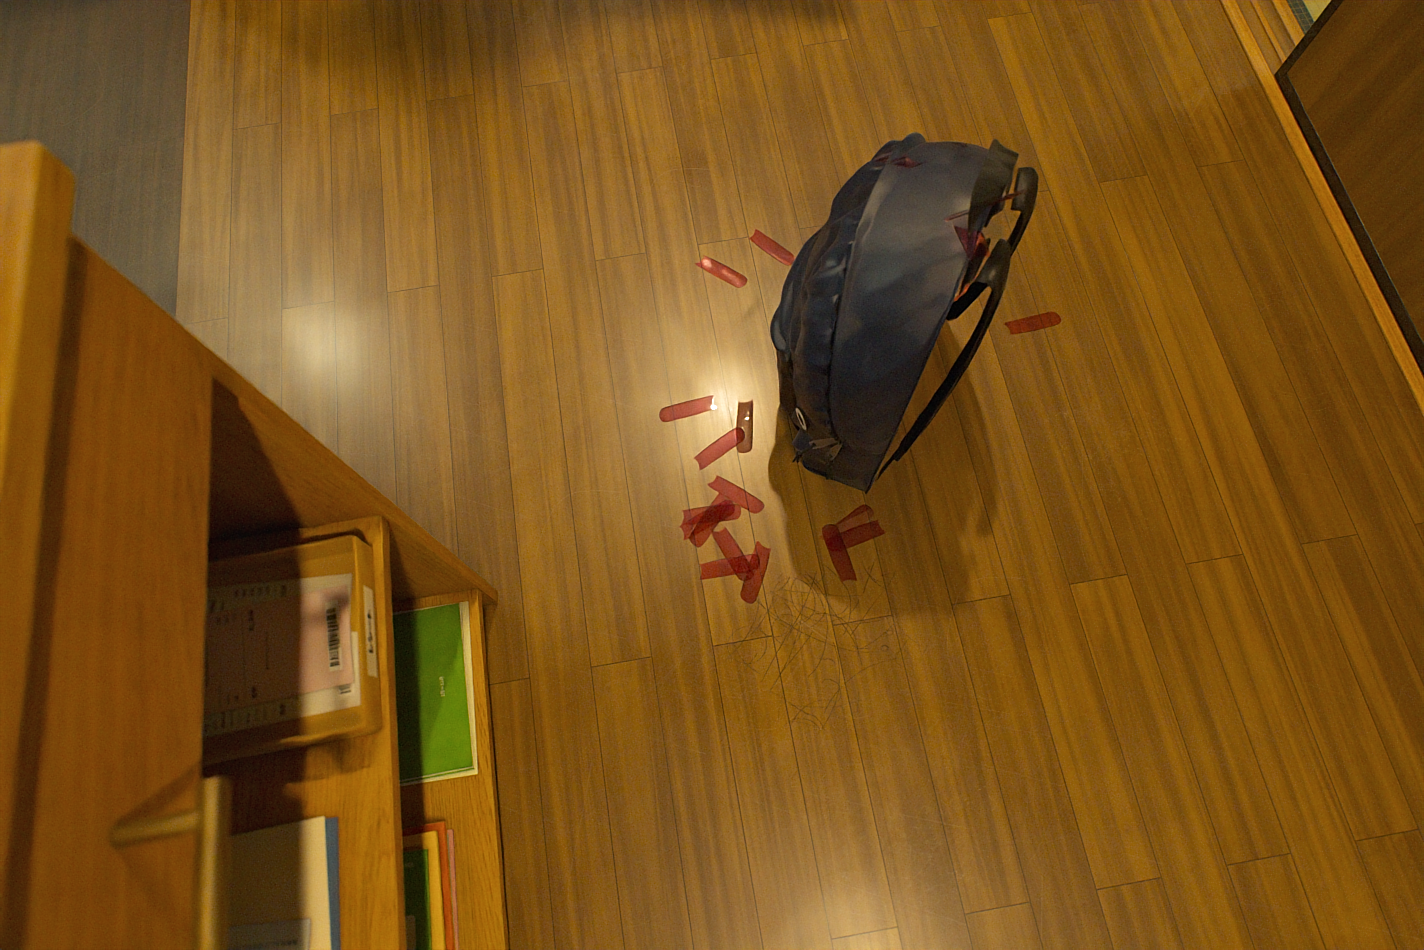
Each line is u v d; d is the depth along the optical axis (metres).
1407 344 1.128
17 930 0.267
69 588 0.313
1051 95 1.279
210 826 0.312
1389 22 1.078
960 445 1.095
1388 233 1.129
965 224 0.746
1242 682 0.990
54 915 0.282
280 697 0.644
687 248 1.202
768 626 1.023
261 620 0.665
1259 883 0.919
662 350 1.149
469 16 1.355
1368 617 1.011
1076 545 1.048
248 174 1.261
